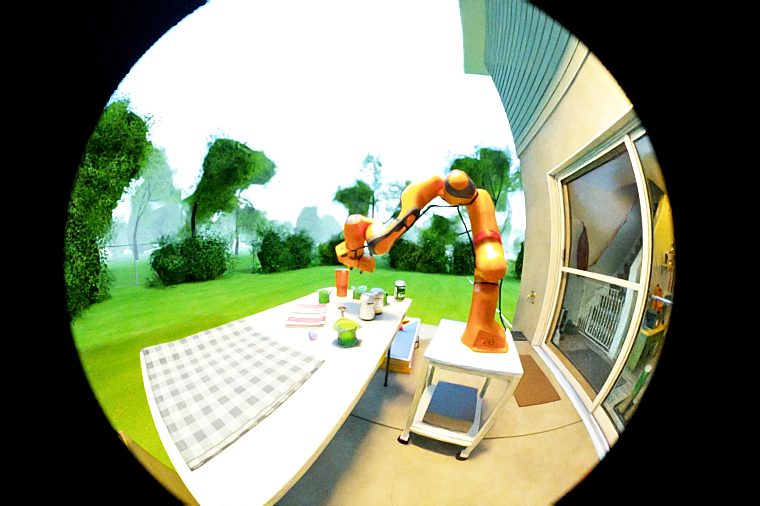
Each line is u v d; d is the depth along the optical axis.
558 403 0.496
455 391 0.708
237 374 0.306
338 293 1.064
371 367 0.432
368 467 0.470
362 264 0.833
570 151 0.673
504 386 0.922
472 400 0.617
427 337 1.902
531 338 1.421
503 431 0.528
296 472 0.121
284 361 0.405
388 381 1.191
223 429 0.144
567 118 0.518
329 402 0.295
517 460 0.280
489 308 0.545
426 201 0.642
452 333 0.704
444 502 0.203
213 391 0.222
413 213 0.628
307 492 0.276
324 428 0.225
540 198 1.414
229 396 0.229
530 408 0.604
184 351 0.288
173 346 0.267
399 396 1.022
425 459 0.495
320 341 0.551
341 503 0.244
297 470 0.125
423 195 0.624
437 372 1.266
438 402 0.651
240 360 0.362
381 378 1.228
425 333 2.003
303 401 0.286
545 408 0.530
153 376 0.145
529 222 1.762
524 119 1.250
